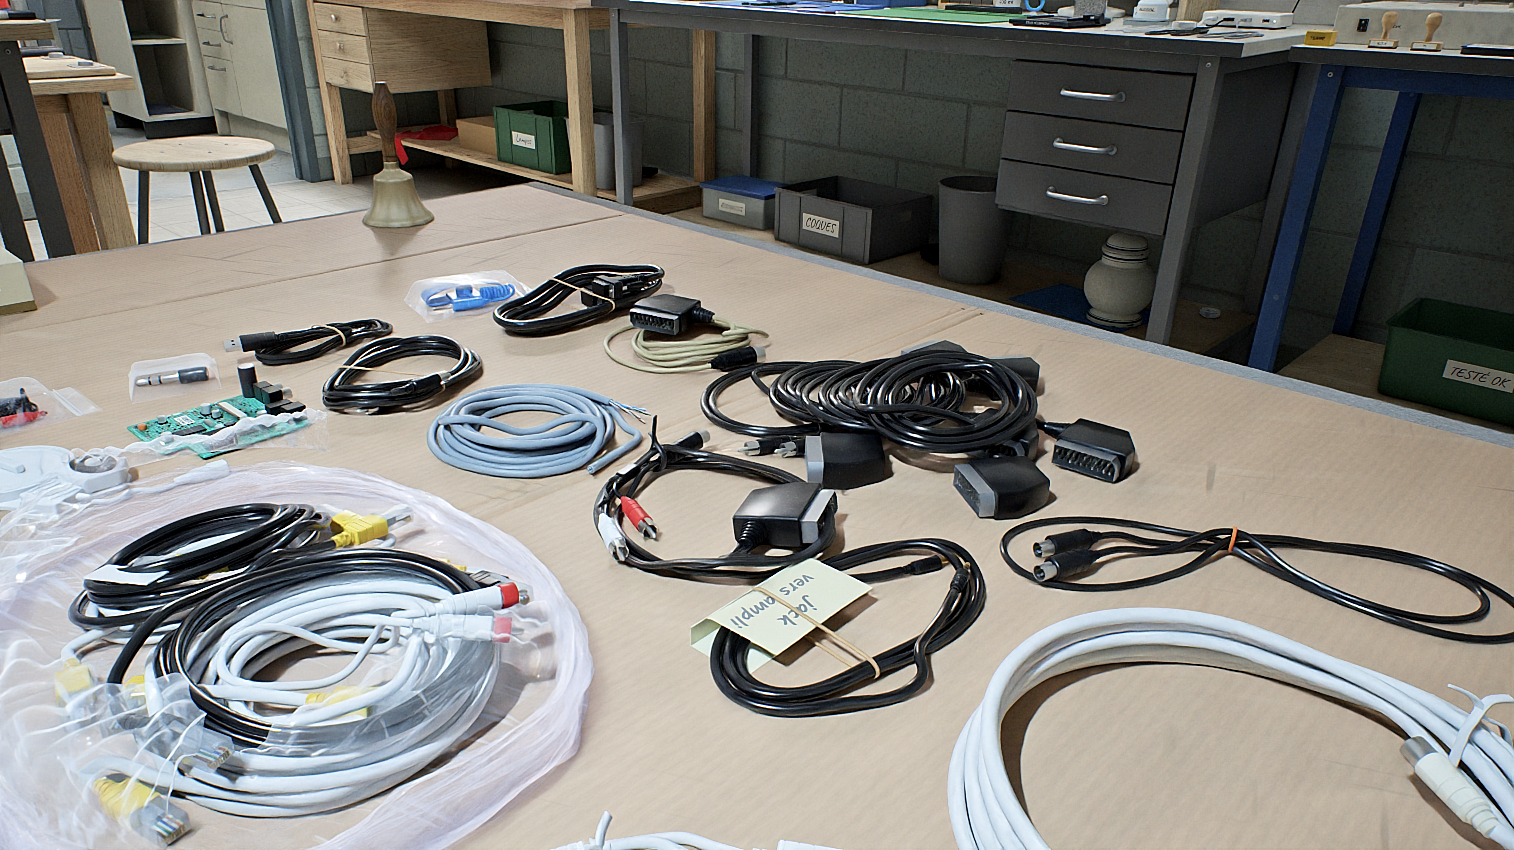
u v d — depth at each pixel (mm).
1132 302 2589
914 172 3434
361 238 1180
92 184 2447
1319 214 2636
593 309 918
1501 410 2125
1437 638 525
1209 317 2728
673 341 895
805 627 502
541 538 595
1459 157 2407
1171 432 743
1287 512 640
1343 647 517
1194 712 469
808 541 579
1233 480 677
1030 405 708
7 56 1878
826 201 3175
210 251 1119
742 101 3867
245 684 441
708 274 1078
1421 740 415
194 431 704
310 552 537
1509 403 2111
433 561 508
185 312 938
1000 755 397
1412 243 2519
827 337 910
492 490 646
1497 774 416
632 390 795
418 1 3998
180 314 933
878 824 406
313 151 4845
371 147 4930
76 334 882
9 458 653
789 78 3685
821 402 723
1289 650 470
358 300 979
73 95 2368
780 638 494
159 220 4191
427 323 925
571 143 3574
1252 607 546
